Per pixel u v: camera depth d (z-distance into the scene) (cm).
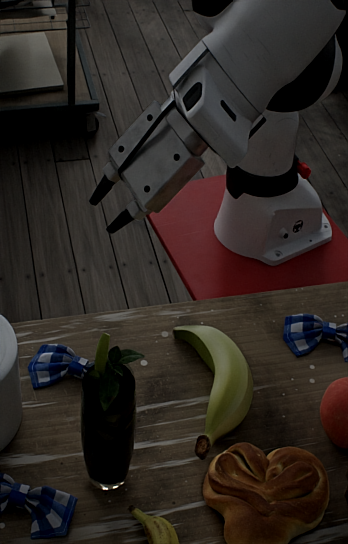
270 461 96.6
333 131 347.2
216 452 102.7
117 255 275.7
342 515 96.9
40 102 318.6
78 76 336.3
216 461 97.1
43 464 99.2
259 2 73.3
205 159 322.8
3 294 257.5
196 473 100.1
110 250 277.5
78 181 305.5
